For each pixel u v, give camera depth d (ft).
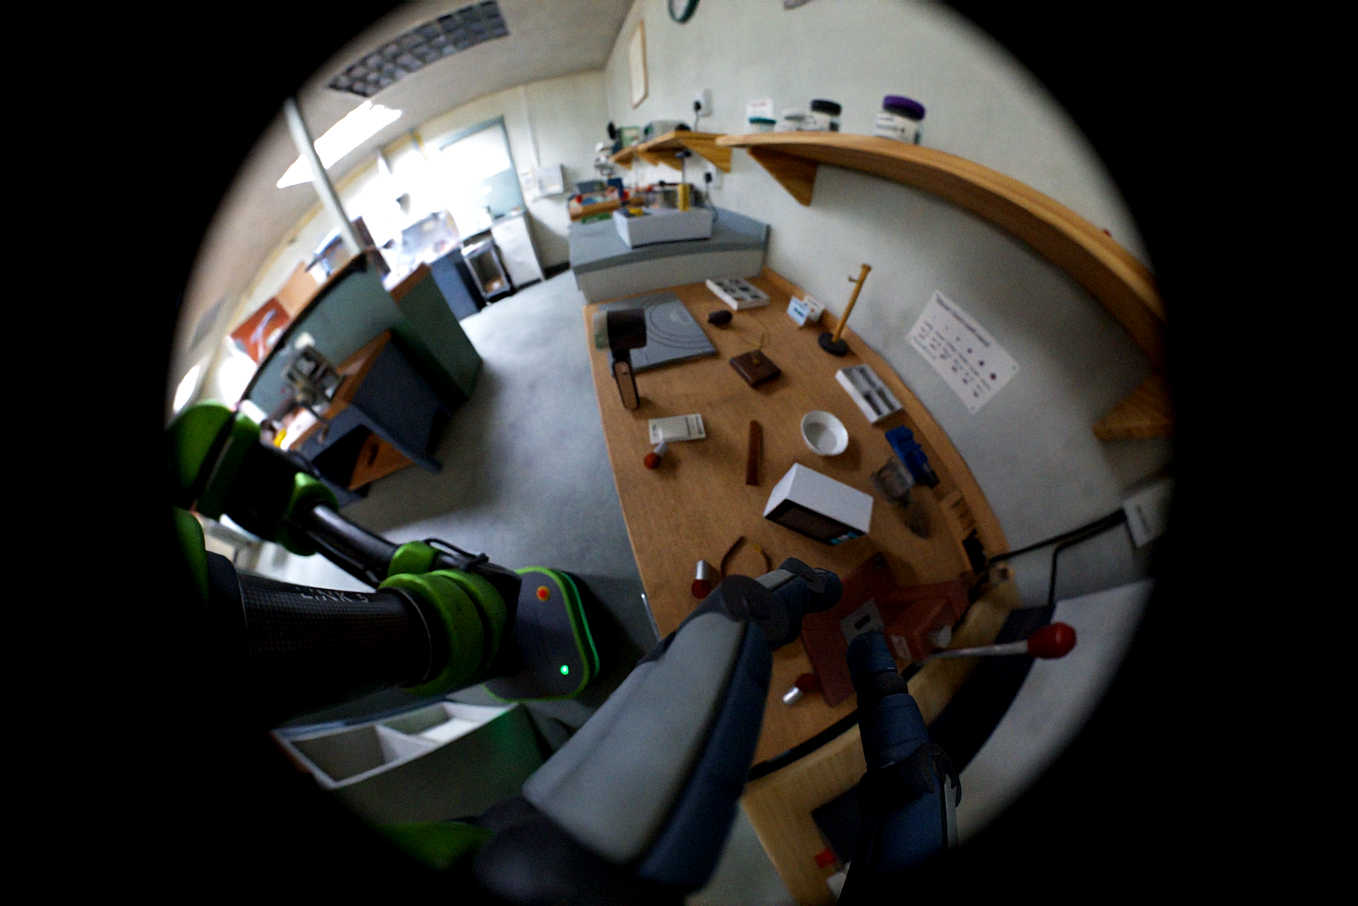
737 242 2.059
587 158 5.934
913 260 0.943
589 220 3.045
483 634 0.336
